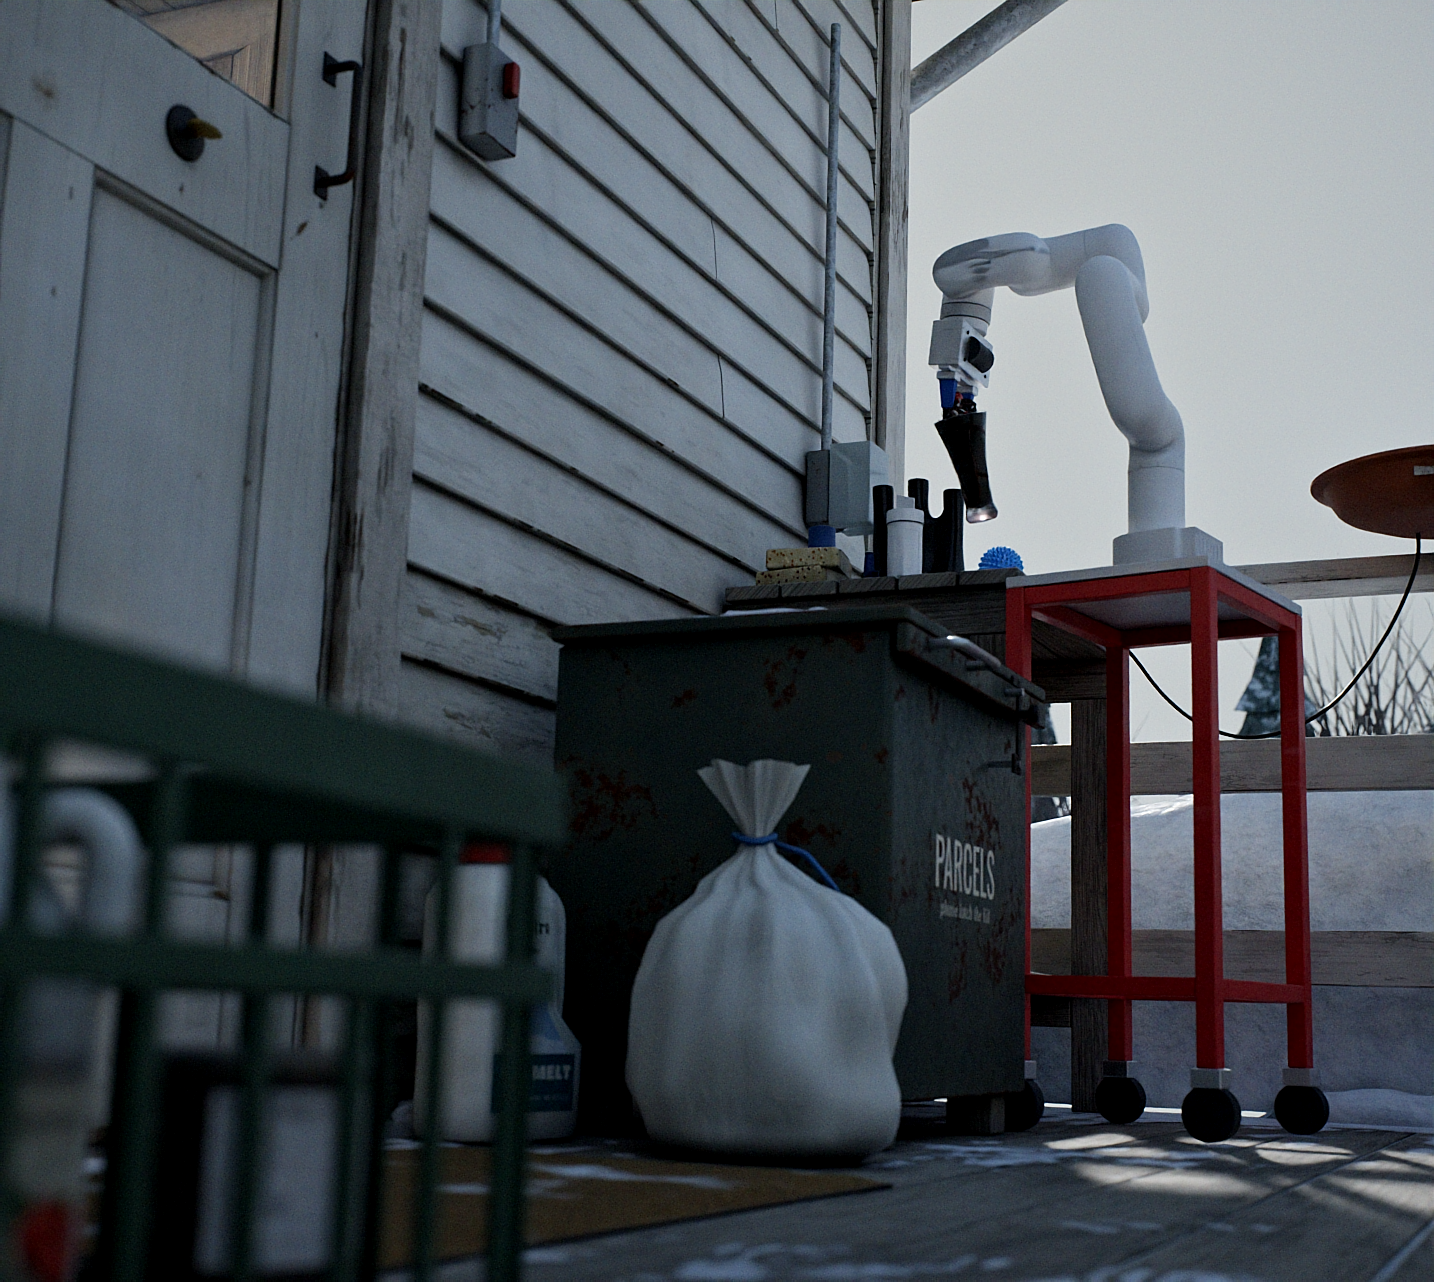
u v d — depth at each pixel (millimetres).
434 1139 596
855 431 3517
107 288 1747
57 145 1682
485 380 2334
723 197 3014
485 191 2359
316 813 720
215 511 1870
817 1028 1777
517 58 2445
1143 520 2710
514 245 2409
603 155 2645
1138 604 2732
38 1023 632
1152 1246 1227
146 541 1778
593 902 2181
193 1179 583
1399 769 3126
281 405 1954
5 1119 425
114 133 1748
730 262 3028
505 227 2393
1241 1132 2684
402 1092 2101
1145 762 3300
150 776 481
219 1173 583
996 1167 1879
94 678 456
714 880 1904
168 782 482
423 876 2162
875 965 1864
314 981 537
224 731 503
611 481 2617
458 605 2259
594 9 2639
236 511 1899
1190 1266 1119
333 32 2068
